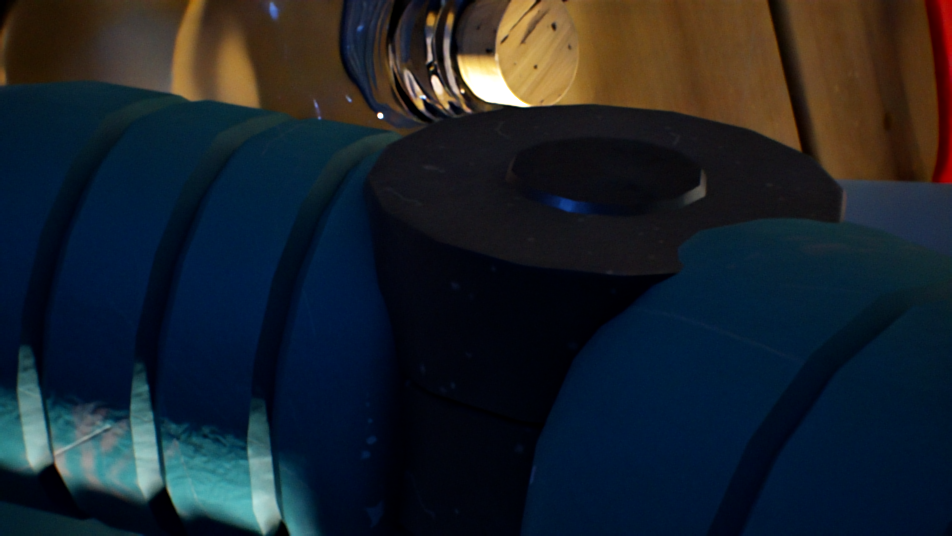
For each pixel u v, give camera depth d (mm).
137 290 125
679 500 107
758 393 107
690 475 107
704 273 113
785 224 118
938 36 512
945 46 513
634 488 109
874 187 339
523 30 298
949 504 98
